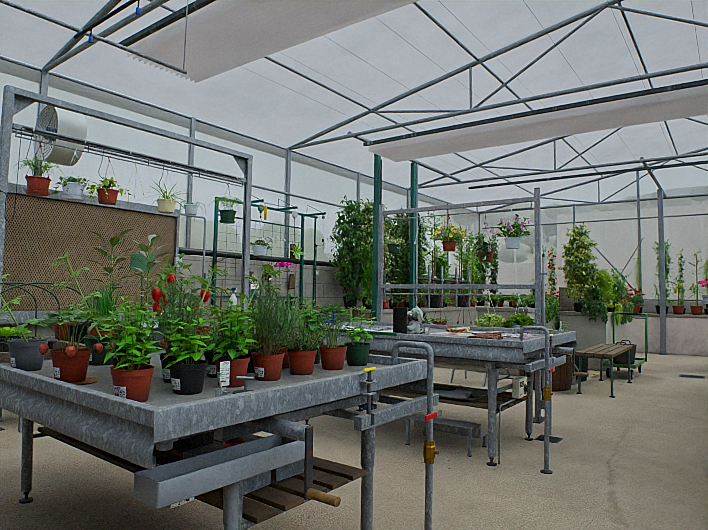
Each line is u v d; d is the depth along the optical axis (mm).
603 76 6345
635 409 4597
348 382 1604
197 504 2411
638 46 5733
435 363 3548
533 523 2252
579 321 7264
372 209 7605
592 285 7128
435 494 2594
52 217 4501
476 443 3519
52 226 4500
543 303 4221
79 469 2826
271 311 1714
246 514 1555
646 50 5840
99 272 4838
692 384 5932
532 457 3208
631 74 6385
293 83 5556
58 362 1522
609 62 6013
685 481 2749
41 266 4423
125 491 2537
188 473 1204
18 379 1498
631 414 4397
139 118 5424
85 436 1224
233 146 6450
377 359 2138
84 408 1275
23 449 2352
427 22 4822
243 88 5515
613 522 2250
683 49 5906
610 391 5500
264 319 1663
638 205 10396
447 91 6212
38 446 3211
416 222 7885
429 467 1813
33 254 4370
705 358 8551
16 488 2506
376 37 4947
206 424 1175
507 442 3545
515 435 3728
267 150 6918
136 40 3801
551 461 3127
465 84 6111
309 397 1458
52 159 4241
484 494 2596
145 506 2366
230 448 1426
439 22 4849
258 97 5744
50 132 3921
